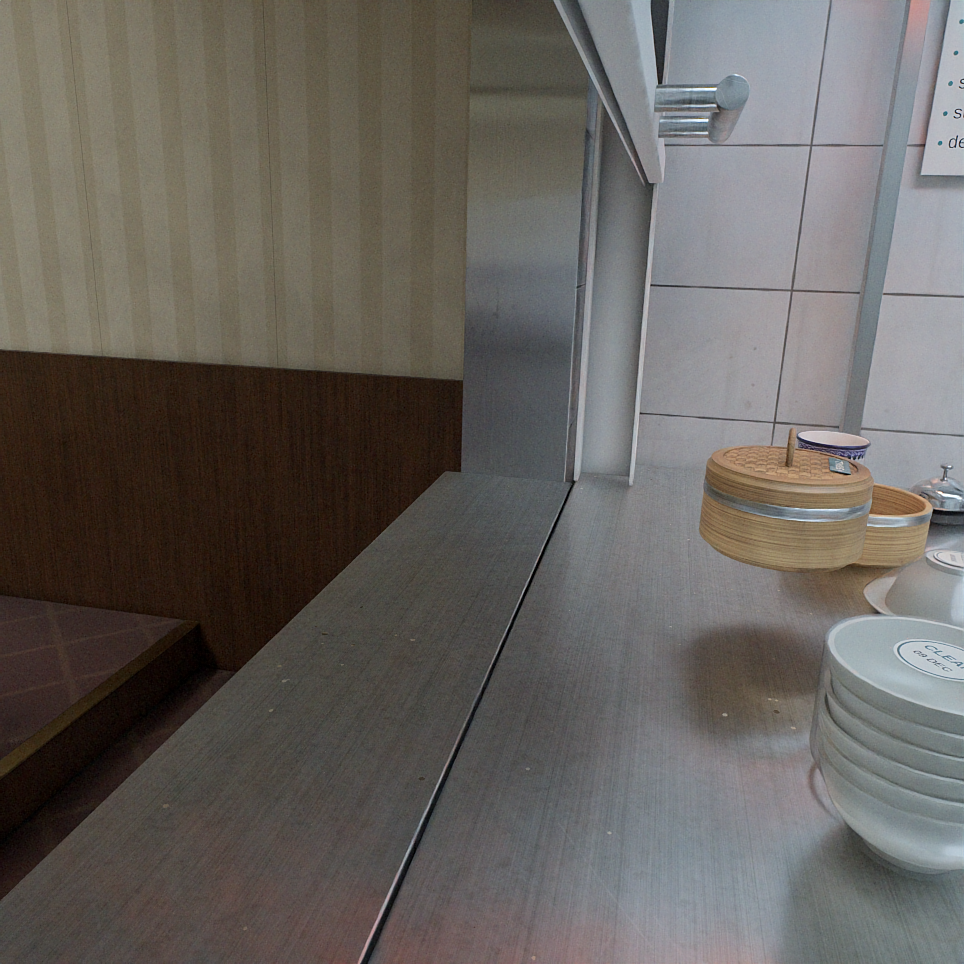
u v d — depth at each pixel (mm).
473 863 458
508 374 1164
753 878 454
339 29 1921
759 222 1200
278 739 559
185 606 2424
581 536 979
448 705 606
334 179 2016
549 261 1110
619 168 1116
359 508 2212
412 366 2096
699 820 498
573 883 446
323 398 2151
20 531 2487
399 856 456
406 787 513
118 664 2176
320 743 556
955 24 1074
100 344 2282
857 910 434
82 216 2193
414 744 557
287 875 440
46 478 2415
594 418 1213
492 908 428
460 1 1847
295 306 2125
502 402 1176
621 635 732
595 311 1172
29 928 403
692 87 553
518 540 948
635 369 1181
